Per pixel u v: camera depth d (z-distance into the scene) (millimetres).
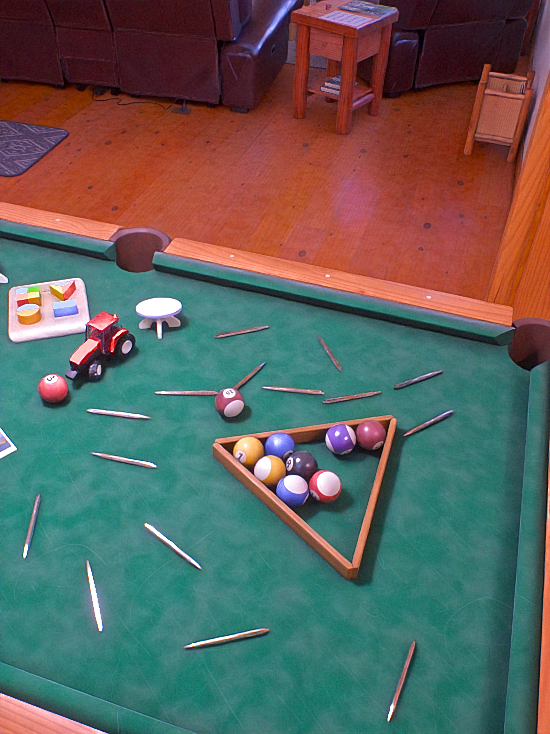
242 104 4257
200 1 3816
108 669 987
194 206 3472
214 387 1422
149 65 4232
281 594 1085
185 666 995
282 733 932
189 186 3623
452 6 4262
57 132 4037
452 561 1139
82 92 4521
